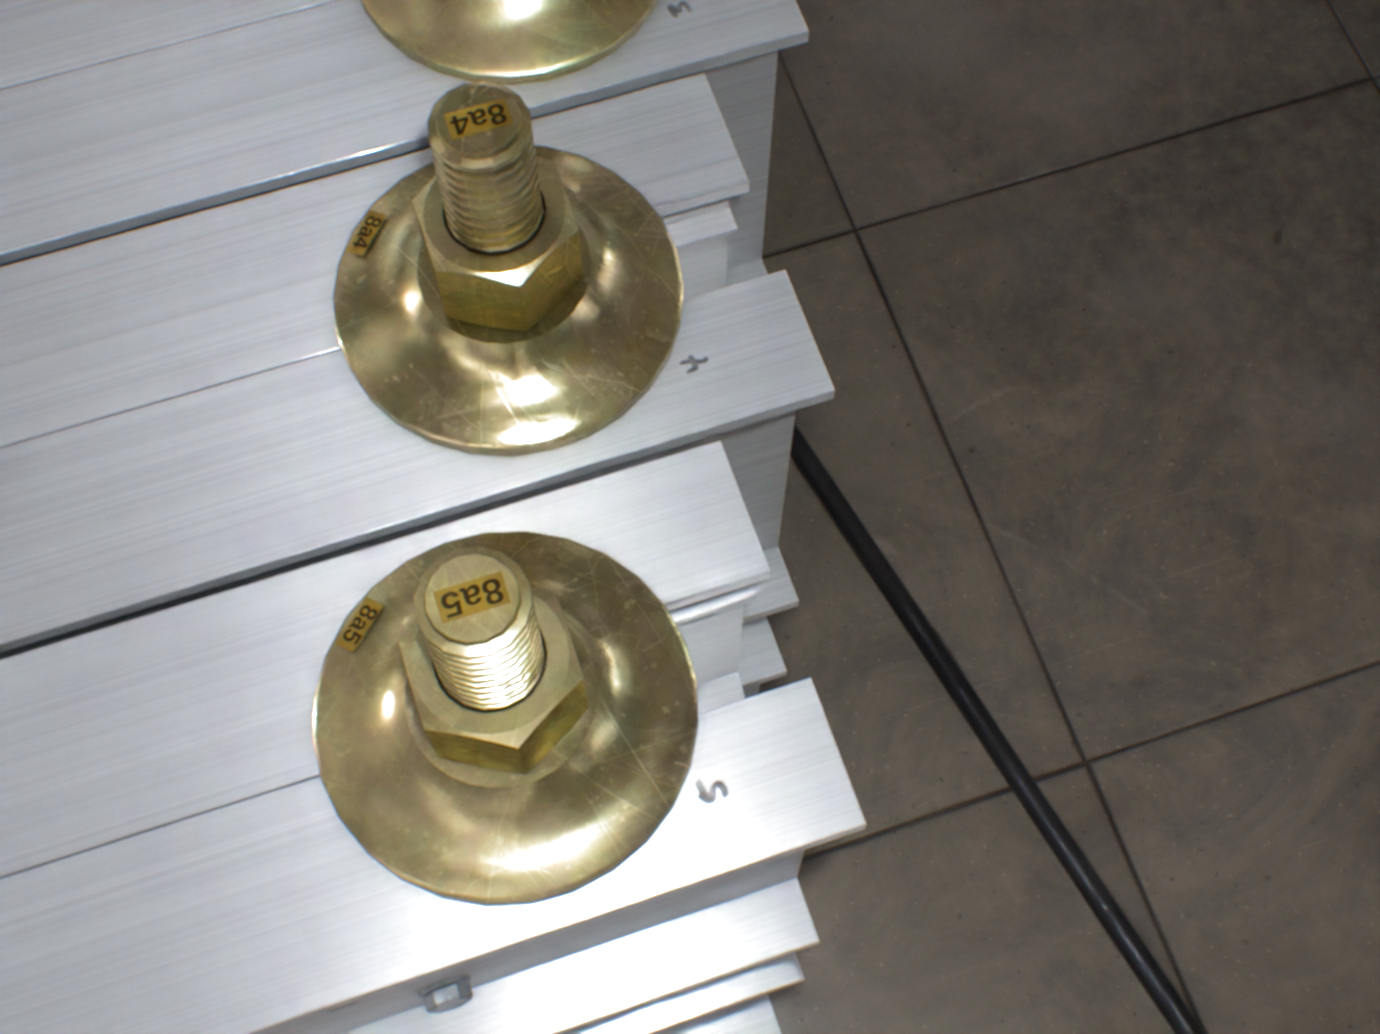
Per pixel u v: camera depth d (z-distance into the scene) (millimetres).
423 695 604
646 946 876
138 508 701
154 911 641
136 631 682
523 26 775
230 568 692
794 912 883
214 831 652
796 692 674
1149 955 1331
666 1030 1209
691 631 795
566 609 666
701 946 876
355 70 781
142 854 649
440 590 557
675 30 791
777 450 843
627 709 655
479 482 706
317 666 677
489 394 707
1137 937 1336
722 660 848
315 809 656
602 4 782
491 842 638
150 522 699
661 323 724
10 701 671
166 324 732
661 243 738
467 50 774
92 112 772
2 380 722
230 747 665
